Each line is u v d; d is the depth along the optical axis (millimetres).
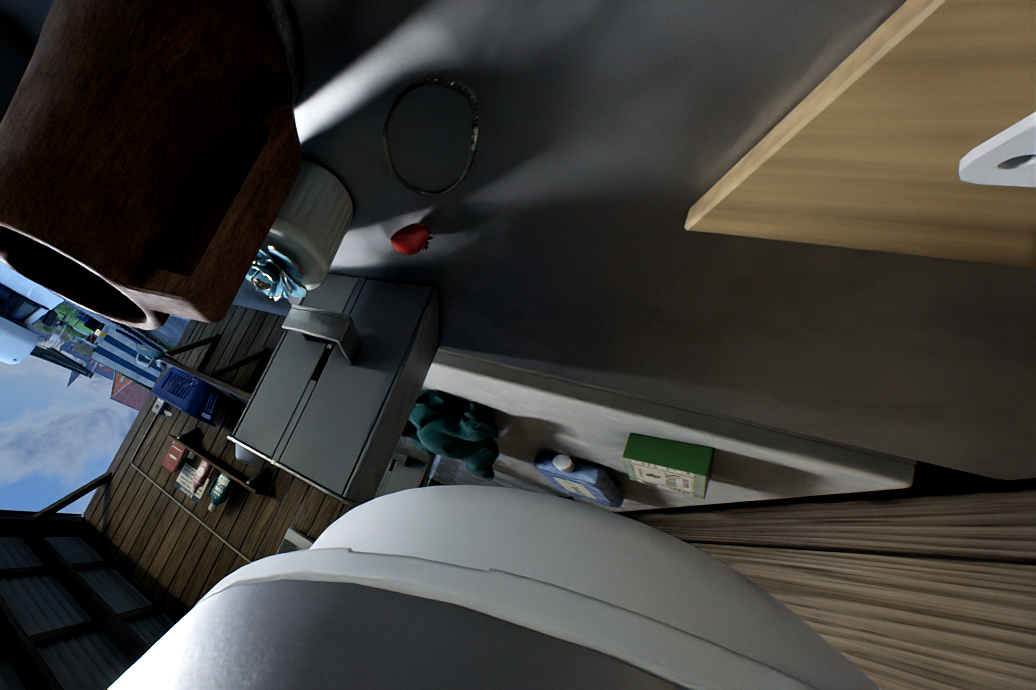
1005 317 132
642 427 346
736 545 444
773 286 167
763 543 397
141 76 125
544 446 531
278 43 153
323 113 203
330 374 322
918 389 175
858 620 281
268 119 135
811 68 104
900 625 255
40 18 1231
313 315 294
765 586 373
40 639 1802
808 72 105
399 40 152
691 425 312
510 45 135
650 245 180
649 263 189
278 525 2160
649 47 117
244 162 156
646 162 148
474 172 192
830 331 172
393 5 141
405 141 195
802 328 178
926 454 208
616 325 242
